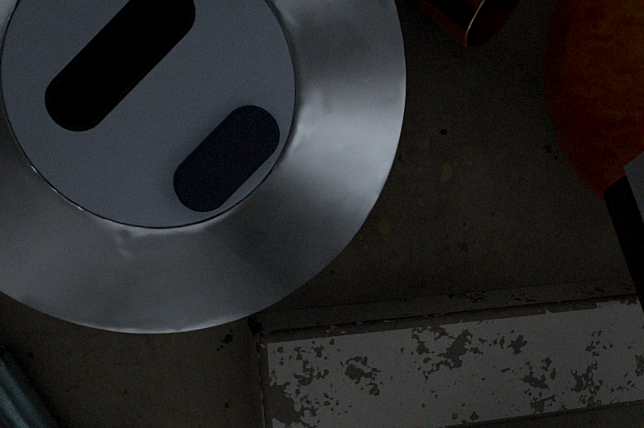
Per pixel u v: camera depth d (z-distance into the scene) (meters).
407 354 0.216
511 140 0.222
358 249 0.221
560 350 0.227
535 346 0.224
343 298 0.224
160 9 0.192
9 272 0.156
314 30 0.155
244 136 0.153
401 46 0.162
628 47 0.166
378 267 0.224
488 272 0.232
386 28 0.160
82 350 0.211
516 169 0.225
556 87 0.186
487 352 0.221
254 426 0.229
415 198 0.221
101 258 0.158
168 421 0.222
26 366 0.209
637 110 0.168
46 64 0.144
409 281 0.227
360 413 0.217
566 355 0.228
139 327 0.166
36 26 0.142
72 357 0.211
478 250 0.229
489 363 0.222
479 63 0.214
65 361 0.211
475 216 0.226
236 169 0.155
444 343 0.217
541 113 0.222
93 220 0.154
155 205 0.156
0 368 0.199
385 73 0.162
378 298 0.226
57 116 0.147
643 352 0.234
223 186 0.155
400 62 0.163
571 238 0.235
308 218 0.166
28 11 0.141
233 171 0.155
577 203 0.233
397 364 0.216
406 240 0.223
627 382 0.235
